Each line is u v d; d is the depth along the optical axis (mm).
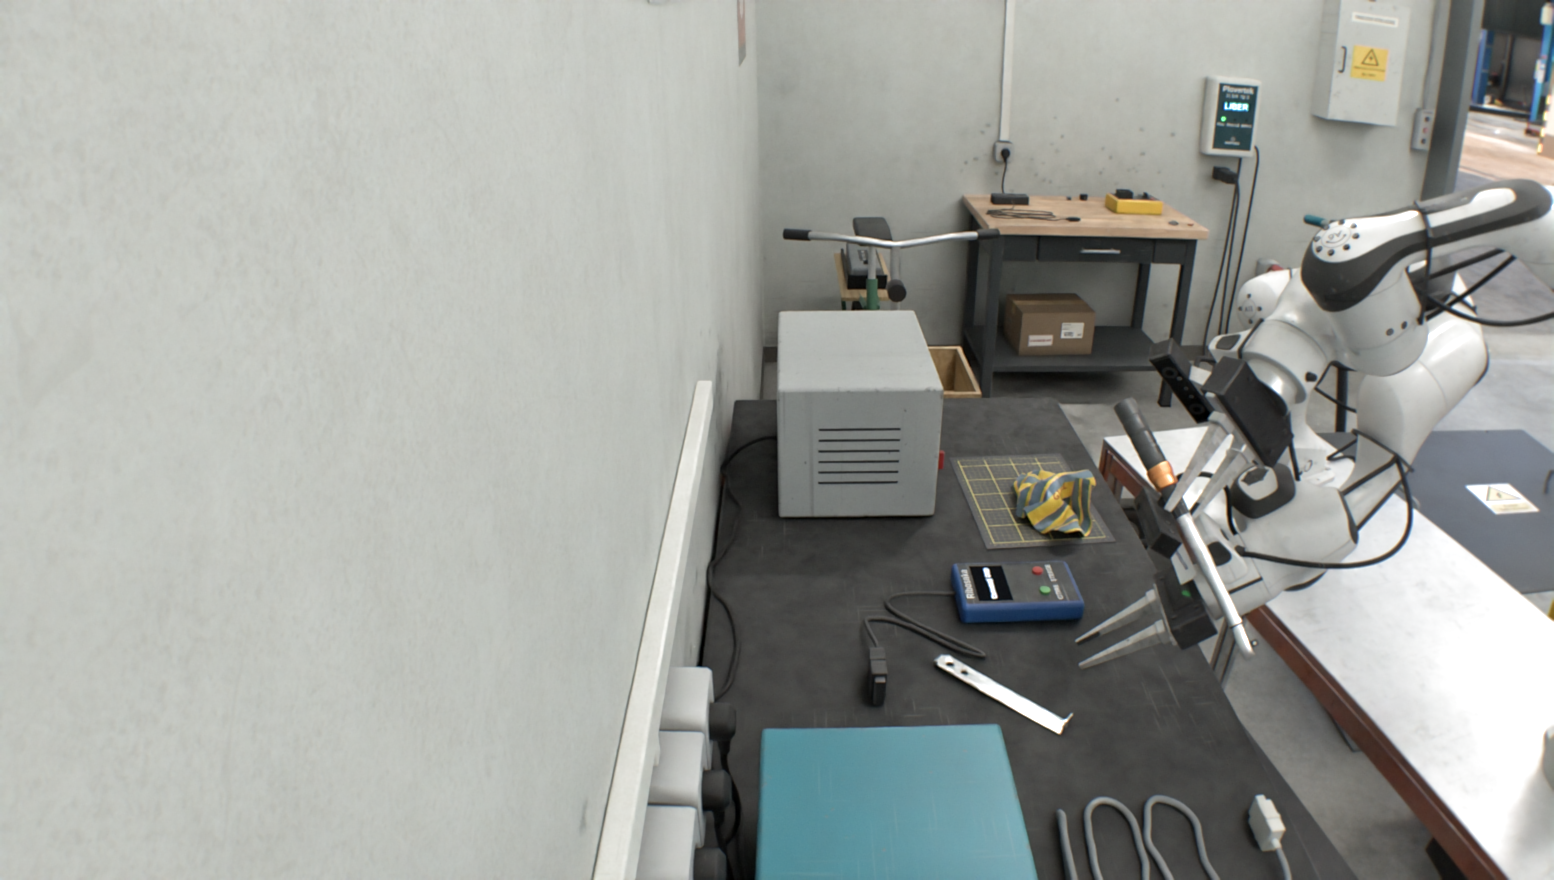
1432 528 1337
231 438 194
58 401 137
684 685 832
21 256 127
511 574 412
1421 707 978
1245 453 901
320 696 231
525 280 439
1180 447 1628
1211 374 893
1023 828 738
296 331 224
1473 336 947
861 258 3407
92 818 137
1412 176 3824
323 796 227
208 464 185
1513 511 1882
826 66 3750
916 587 1320
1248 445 905
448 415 336
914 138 3878
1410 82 3621
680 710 803
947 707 1094
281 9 206
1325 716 2126
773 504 1540
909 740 841
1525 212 658
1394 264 742
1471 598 1160
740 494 1572
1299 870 823
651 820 689
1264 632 1206
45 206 132
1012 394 3986
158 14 158
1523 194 665
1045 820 925
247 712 194
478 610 365
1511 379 4060
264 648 204
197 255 180
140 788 152
